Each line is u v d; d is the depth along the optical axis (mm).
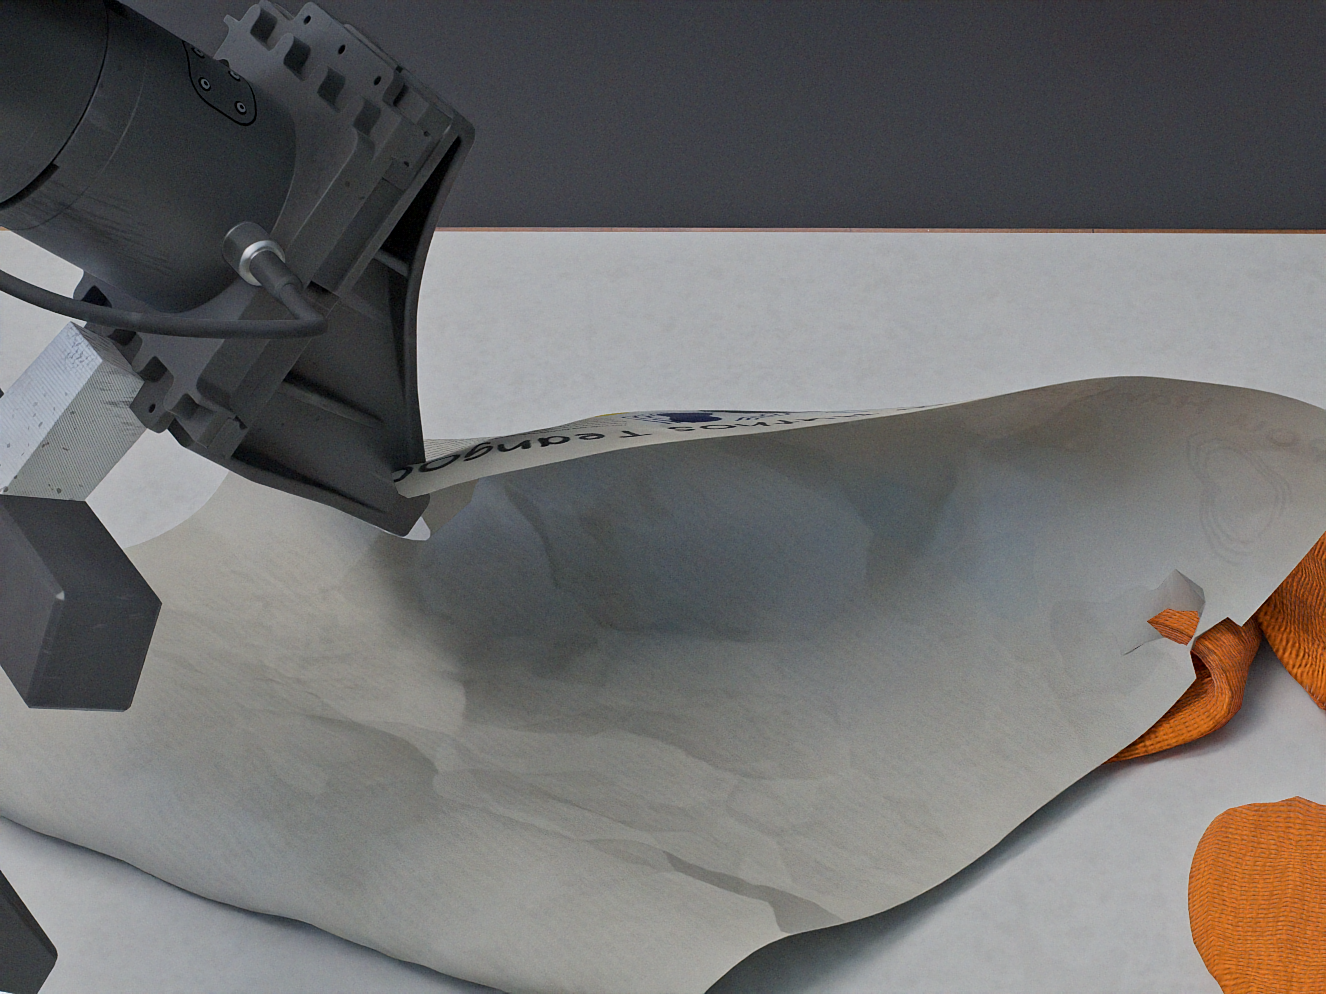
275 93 735
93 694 707
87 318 650
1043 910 837
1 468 733
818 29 1032
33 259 1096
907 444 890
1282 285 1044
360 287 757
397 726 883
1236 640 881
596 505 937
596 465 929
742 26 1033
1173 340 1024
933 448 890
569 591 940
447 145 718
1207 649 874
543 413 1013
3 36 662
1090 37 1025
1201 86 1033
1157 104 1039
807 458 908
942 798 859
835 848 847
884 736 880
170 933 848
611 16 1035
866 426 879
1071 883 844
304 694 892
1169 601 885
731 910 805
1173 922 831
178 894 859
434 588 948
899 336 1034
